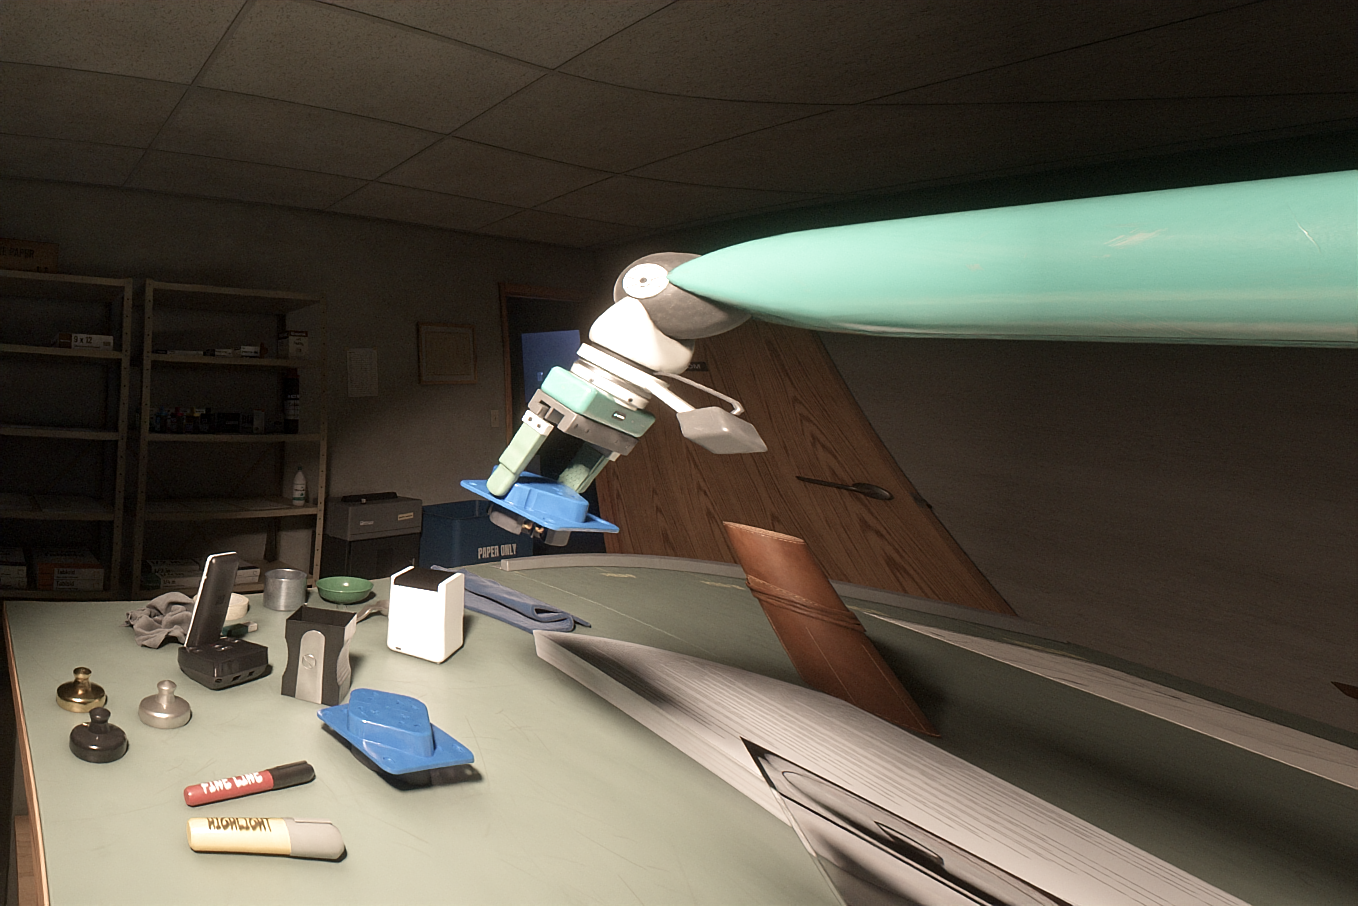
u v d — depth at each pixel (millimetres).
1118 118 2091
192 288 2762
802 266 356
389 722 485
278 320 3271
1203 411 2295
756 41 1581
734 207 2840
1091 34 1675
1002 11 1555
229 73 2107
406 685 636
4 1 1784
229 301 2964
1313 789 890
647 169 2433
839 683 755
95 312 3147
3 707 2072
